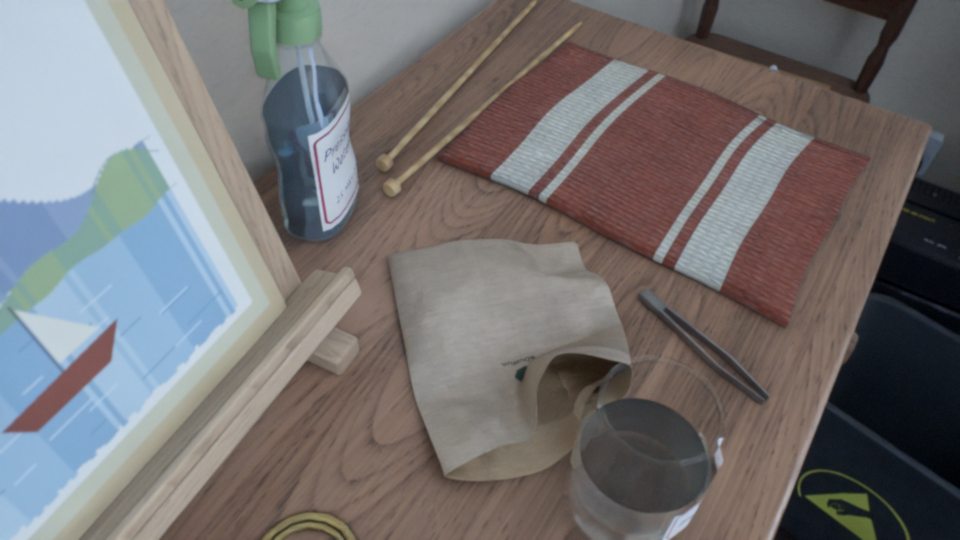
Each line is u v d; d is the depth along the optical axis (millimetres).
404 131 653
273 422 456
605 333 485
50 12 302
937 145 1508
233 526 412
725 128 663
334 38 651
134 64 338
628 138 651
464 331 492
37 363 321
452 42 753
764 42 1610
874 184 630
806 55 1578
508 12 797
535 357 493
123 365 358
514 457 446
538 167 617
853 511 1127
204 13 520
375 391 474
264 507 420
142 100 344
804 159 638
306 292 459
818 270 560
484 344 493
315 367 484
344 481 432
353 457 443
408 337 494
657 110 677
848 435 1041
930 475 961
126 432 366
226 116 581
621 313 525
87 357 341
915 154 660
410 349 488
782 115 691
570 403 447
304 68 490
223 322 409
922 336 1148
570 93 690
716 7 1483
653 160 632
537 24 783
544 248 560
